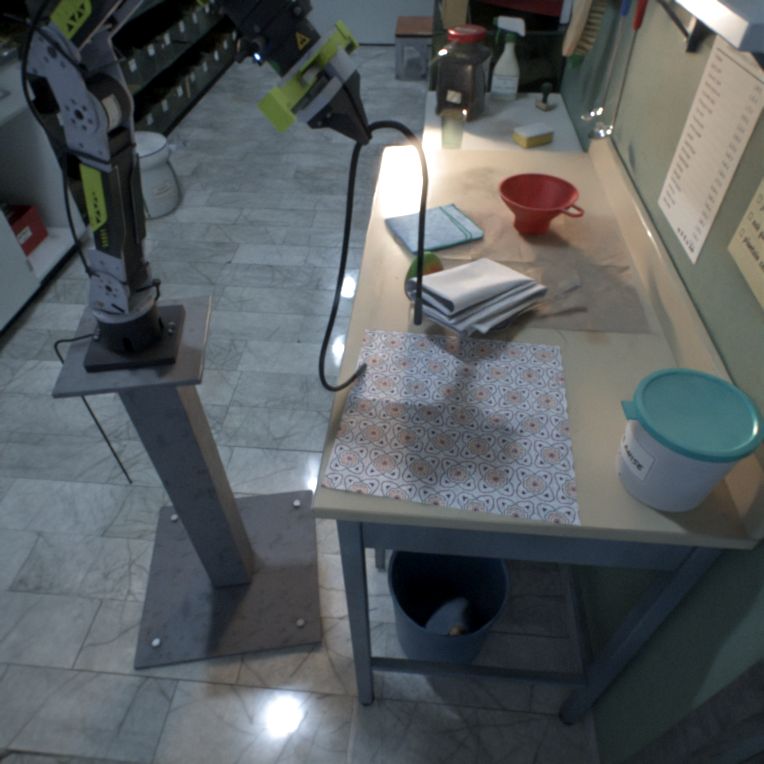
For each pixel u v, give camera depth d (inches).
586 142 59.83
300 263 103.28
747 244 28.56
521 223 44.60
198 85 163.18
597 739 46.51
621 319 37.20
